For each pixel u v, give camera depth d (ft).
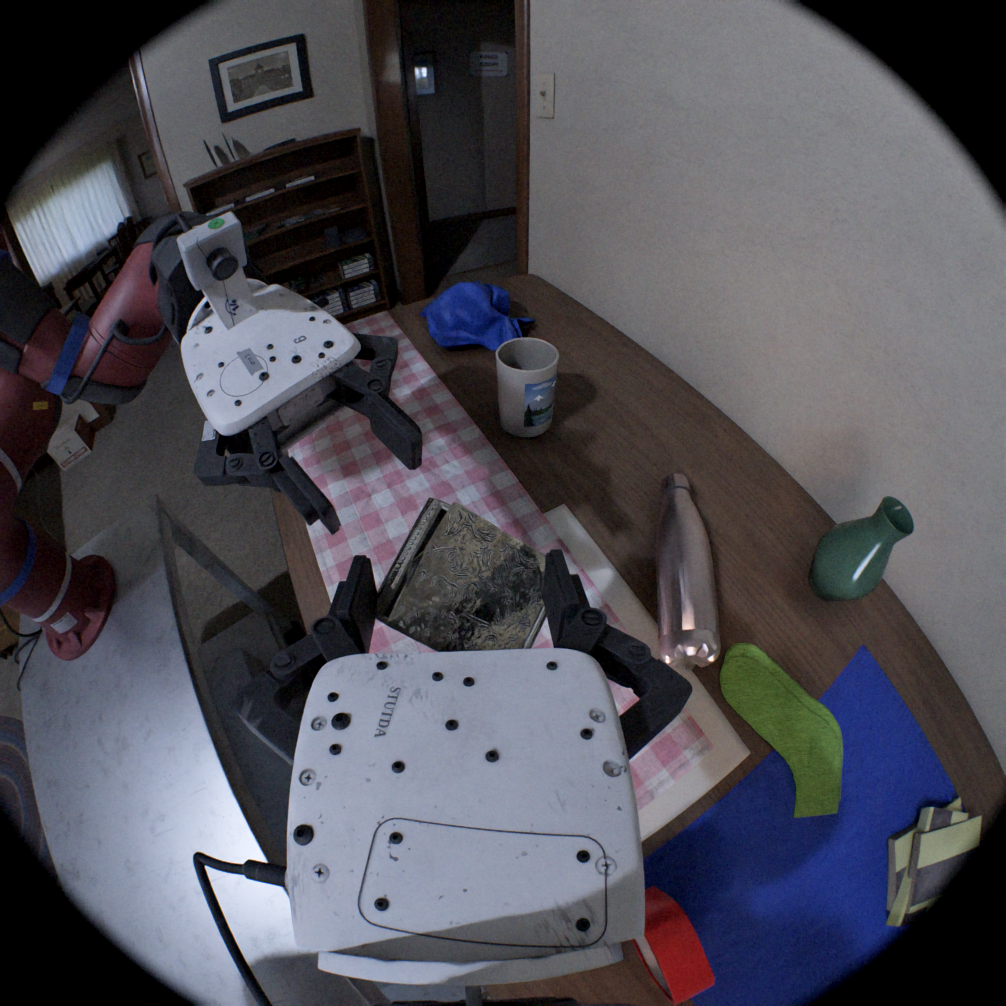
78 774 1.068
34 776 0.971
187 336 0.678
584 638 0.491
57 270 10.858
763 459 2.043
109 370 0.816
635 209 2.147
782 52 0.802
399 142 5.146
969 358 0.889
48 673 1.339
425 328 2.813
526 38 1.807
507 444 2.109
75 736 1.179
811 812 1.020
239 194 5.013
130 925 0.687
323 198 5.896
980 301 0.743
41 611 1.237
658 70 1.361
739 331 1.969
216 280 0.623
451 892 0.216
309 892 0.207
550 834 0.261
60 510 4.992
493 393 2.350
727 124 1.300
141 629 1.567
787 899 0.835
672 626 1.335
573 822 0.271
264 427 0.657
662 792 1.162
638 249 2.316
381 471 2.015
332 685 0.391
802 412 1.821
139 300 0.767
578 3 1.329
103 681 1.380
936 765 0.981
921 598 1.419
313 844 0.243
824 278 1.368
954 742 1.014
